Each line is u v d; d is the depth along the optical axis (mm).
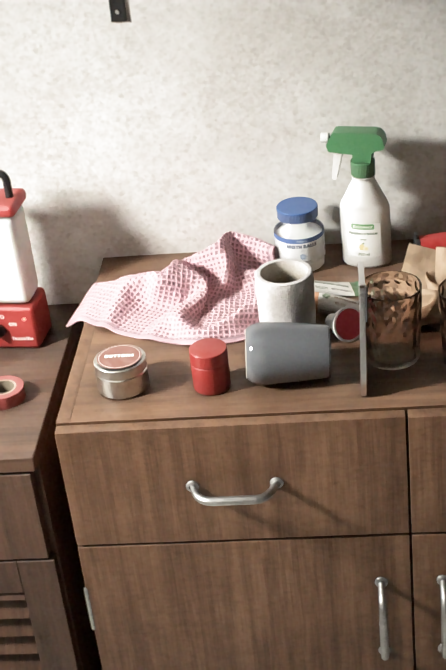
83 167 2022
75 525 1780
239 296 1945
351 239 1969
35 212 2067
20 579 1912
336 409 1680
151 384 1772
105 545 1799
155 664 1909
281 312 1772
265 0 1869
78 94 1959
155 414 1711
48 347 2037
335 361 1776
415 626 1841
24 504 1837
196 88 1944
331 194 2021
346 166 1995
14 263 1964
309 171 2003
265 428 1677
